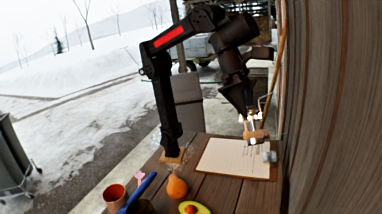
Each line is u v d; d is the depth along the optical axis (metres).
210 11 0.391
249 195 0.533
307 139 0.378
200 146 0.809
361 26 0.124
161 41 0.522
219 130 2.337
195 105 1.751
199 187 0.601
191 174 0.662
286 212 0.494
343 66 0.178
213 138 0.840
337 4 0.164
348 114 0.166
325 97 0.262
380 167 0.089
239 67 0.401
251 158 0.679
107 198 0.537
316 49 0.317
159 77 0.585
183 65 3.098
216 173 0.643
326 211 0.182
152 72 0.575
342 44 0.169
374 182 0.093
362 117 0.132
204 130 1.867
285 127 0.961
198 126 1.843
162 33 0.506
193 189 0.595
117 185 0.555
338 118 0.198
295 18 0.569
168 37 0.500
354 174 0.132
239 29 0.366
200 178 0.637
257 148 0.725
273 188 0.536
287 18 0.717
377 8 0.088
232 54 0.403
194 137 0.888
